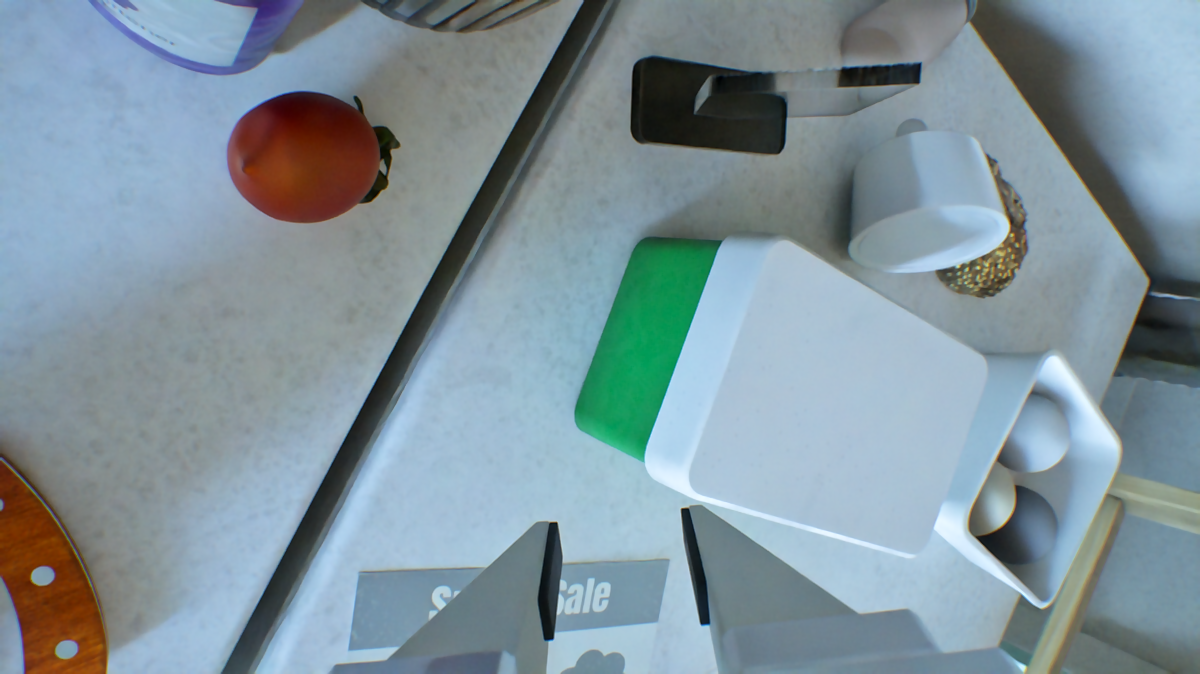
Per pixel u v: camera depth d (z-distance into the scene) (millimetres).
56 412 319
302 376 369
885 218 465
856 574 611
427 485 411
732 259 363
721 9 459
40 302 310
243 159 287
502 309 417
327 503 426
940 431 439
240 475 362
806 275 364
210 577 362
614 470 472
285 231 355
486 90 393
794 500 385
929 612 674
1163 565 921
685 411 356
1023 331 679
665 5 439
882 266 533
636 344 414
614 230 445
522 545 158
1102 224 723
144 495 341
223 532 362
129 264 325
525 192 416
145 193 324
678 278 402
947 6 493
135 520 341
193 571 357
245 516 366
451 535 423
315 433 377
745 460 363
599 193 437
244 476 363
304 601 391
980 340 647
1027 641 998
